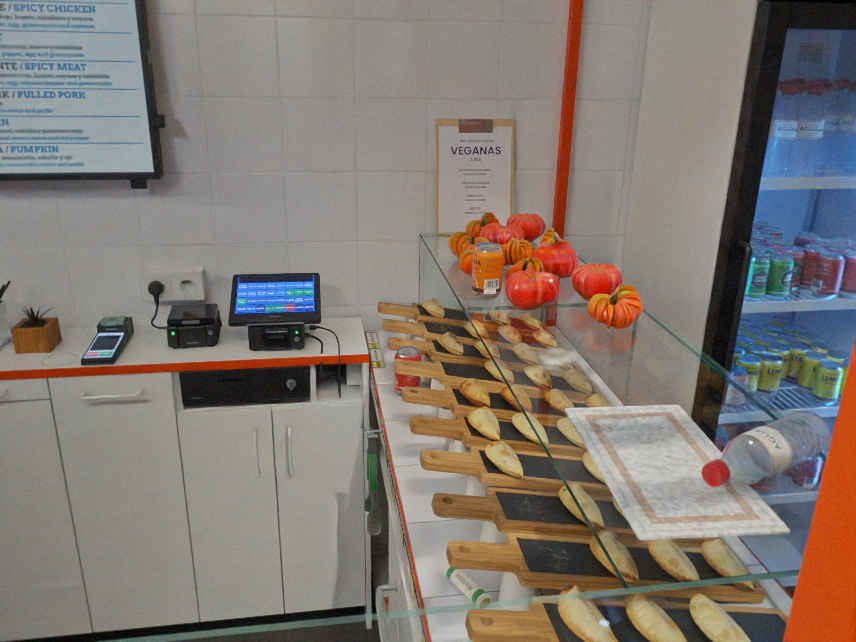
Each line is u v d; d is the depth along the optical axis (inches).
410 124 82.90
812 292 78.13
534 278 63.54
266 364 78.03
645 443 42.59
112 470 79.59
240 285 81.22
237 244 84.51
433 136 83.78
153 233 82.57
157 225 82.33
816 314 90.86
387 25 78.87
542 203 88.66
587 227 90.68
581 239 91.11
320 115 81.00
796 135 71.20
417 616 48.17
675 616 43.84
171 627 90.99
